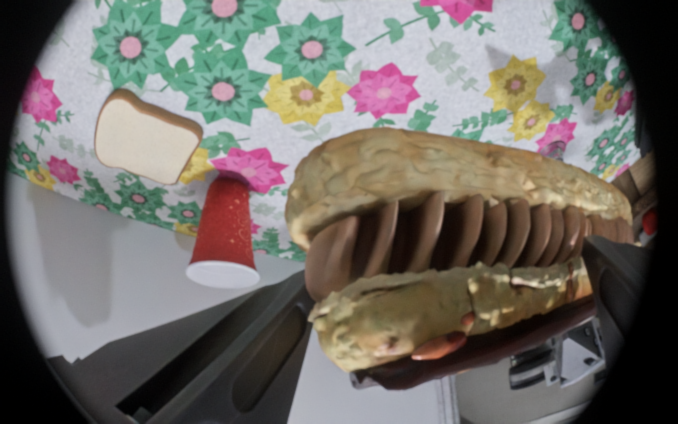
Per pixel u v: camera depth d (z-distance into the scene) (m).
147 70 0.197
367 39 0.207
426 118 0.286
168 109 0.238
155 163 0.277
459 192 0.053
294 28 0.193
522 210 0.052
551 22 0.173
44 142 0.218
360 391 0.499
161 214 0.384
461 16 0.186
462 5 0.177
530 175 0.056
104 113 0.206
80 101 0.197
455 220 0.056
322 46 0.210
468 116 0.285
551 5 0.157
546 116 0.283
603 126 0.293
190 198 0.360
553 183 0.056
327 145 0.058
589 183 0.060
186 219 0.402
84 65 0.167
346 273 0.052
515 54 0.213
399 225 0.058
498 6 0.172
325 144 0.058
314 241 0.059
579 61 0.205
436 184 0.051
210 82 0.223
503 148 0.058
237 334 0.053
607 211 0.065
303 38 0.202
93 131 0.233
